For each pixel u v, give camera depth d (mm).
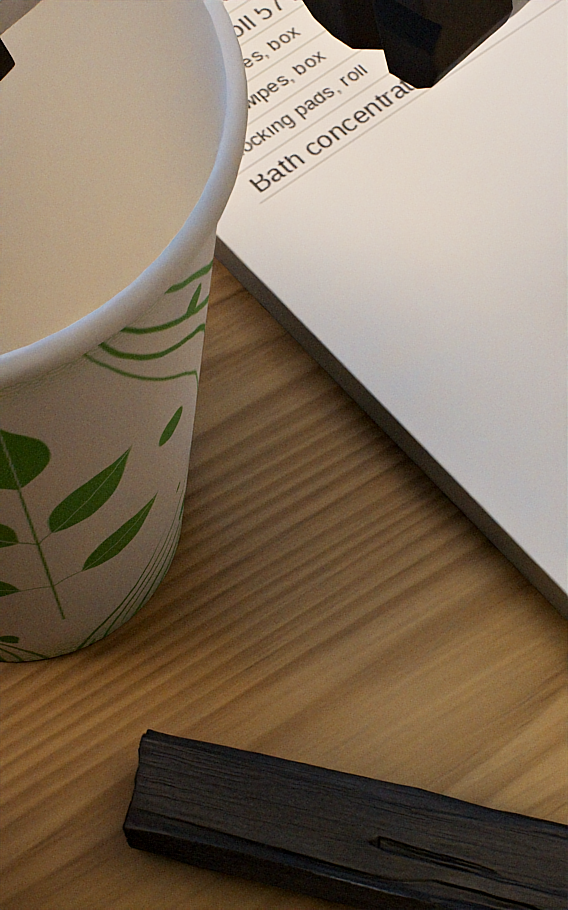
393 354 327
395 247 337
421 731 304
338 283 334
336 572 317
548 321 330
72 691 307
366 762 301
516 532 311
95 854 294
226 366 335
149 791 288
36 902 291
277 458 327
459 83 355
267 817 286
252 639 311
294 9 363
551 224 340
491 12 161
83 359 218
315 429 329
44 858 294
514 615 313
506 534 311
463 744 303
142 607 314
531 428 320
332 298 333
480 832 285
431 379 325
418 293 333
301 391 333
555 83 354
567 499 314
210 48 234
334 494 323
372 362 326
